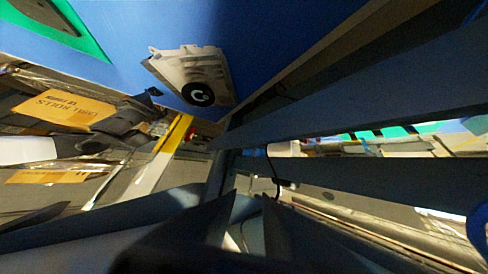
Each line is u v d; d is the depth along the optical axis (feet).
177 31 0.619
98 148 0.686
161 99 1.395
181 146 10.466
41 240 0.555
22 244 0.526
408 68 0.264
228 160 1.362
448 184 0.292
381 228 10.087
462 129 1.520
